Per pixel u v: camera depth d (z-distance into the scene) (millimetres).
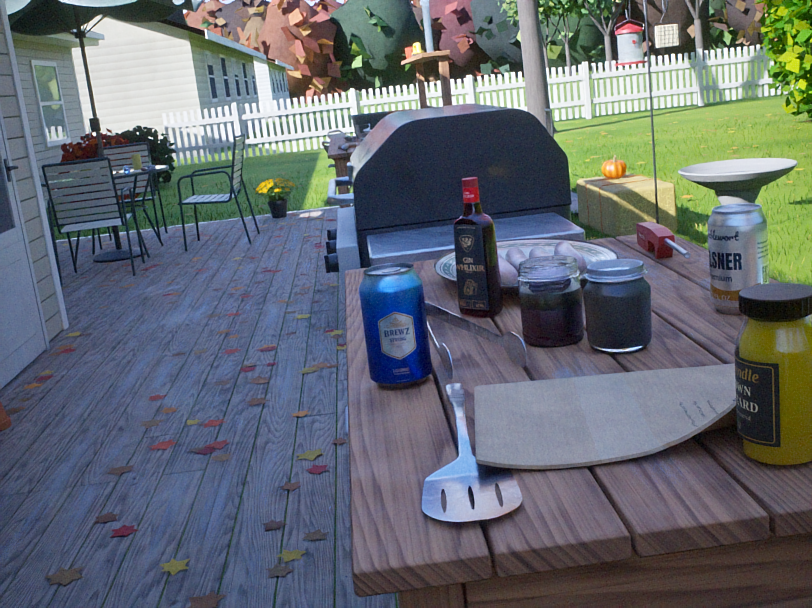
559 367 986
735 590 688
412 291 953
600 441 772
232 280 6532
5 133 4934
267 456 3286
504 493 698
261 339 4877
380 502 718
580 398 875
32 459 3521
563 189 2137
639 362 972
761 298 673
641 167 10266
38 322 5091
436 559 625
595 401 863
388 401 943
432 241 1945
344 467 3114
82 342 5263
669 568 680
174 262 7602
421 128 2086
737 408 710
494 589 674
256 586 2420
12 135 5178
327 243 2476
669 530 630
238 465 3235
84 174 6951
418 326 963
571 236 1881
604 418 820
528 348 1064
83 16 8430
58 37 14052
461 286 1228
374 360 972
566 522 653
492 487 713
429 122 2084
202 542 2697
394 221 2127
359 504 719
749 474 692
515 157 2114
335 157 4558
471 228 1196
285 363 4394
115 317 5809
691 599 687
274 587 2405
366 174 2100
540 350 1052
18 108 5327
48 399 4259
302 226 8786
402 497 722
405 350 959
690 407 822
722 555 681
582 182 6965
